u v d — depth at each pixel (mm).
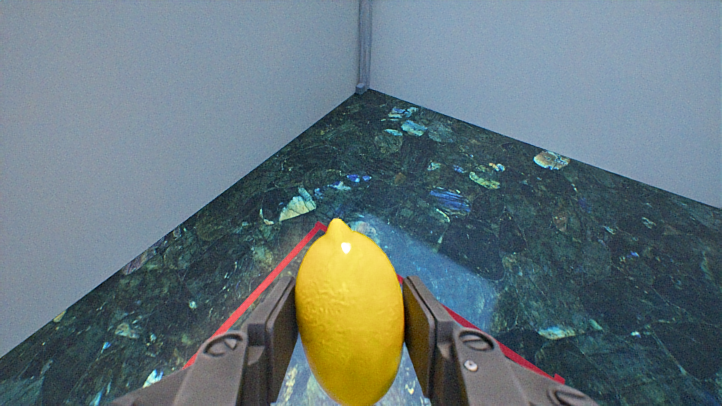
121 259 482
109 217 430
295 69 609
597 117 570
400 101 844
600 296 445
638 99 511
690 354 391
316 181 625
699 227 529
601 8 457
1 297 366
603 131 582
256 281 470
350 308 79
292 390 369
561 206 567
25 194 335
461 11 582
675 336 406
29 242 361
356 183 619
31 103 302
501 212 559
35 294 397
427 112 802
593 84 535
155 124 419
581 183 608
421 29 660
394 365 95
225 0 416
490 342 67
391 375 95
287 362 90
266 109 594
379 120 779
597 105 555
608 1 447
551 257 492
